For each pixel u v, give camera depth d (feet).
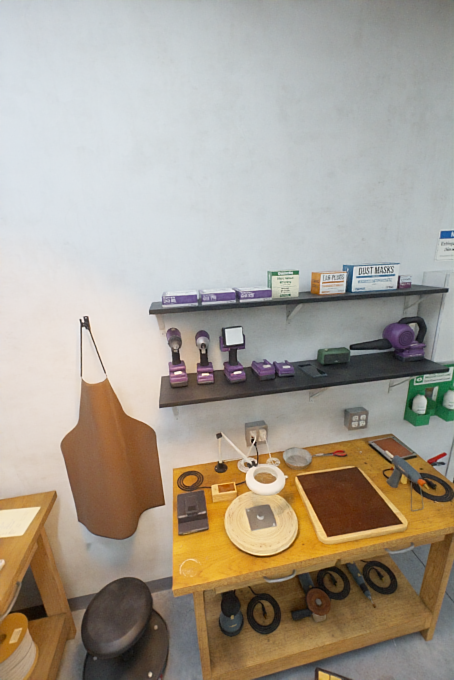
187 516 3.963
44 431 4.471
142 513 5.260
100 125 3.480
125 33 3.275
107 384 4.113
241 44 3.499
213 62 3.500
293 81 3.710
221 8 3.365
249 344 4.668
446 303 4.544
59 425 4.487
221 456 4.938
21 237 3.669
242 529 3.785
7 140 3.362
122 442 4.471
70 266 3.867
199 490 4.380
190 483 4.733
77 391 4.381
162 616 5.477
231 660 4.319
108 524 4.607
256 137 3.820
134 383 4.508
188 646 5.042
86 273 3.927
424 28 3.804
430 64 3.944
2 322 3.916
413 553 6.404
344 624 4.676
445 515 3.985
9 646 4.056
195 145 3.720
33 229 3.667
